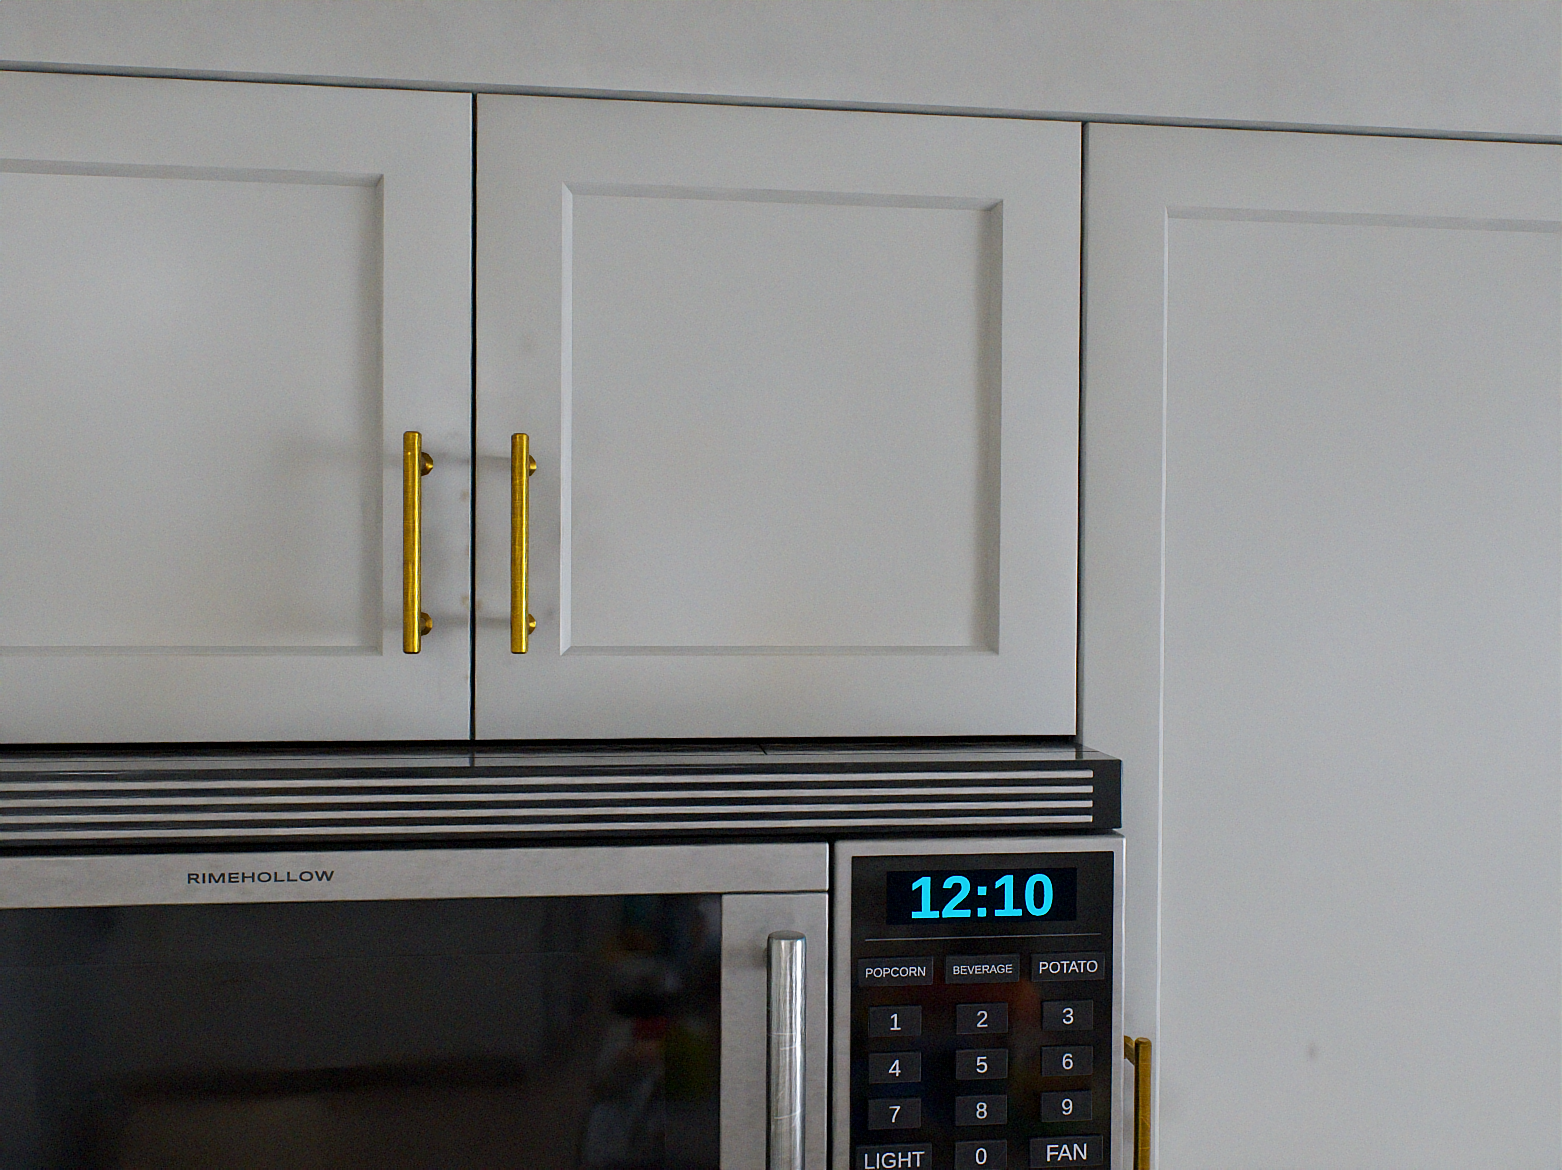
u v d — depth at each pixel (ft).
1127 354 2.729
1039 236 2.704
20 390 2.504
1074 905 2.438
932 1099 2.414
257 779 2.284
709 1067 2.372
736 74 2.583
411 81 2.528
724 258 2.656
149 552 2.535
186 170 2.515
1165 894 2.783
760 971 2.377
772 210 2.666
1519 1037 2.882
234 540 2.553
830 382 2.684
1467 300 2.843
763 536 2.673
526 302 2.586
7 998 2.278
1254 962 2.809
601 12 2.496
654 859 2.352
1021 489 2.707
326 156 2.538
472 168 2.592
